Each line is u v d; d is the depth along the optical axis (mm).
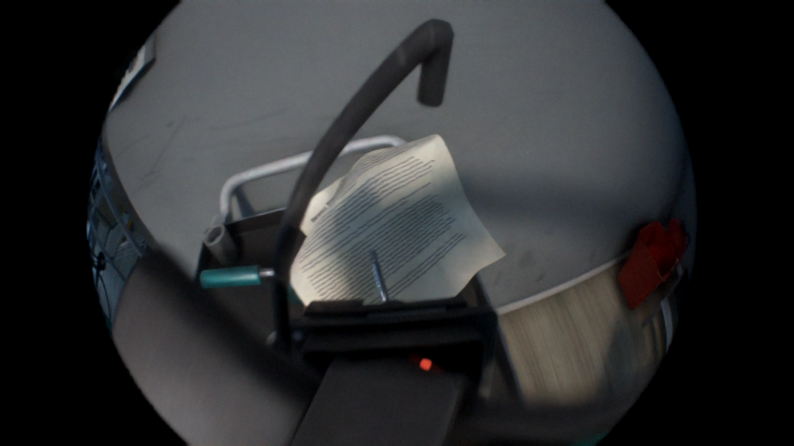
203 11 241
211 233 371
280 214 413
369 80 65
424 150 309
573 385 839
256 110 411
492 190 637
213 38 293
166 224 515
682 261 897
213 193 499
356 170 318
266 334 305
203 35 280
